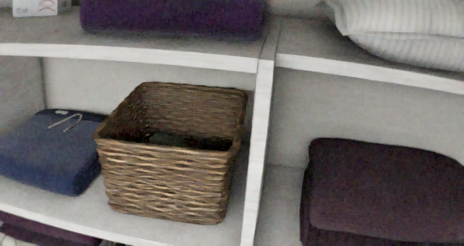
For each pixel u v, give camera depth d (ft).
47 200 2.219
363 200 2.137
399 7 1.506
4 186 2.288
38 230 2.529
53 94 3.311
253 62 1.532
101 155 2.033
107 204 2.257
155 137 2.741
